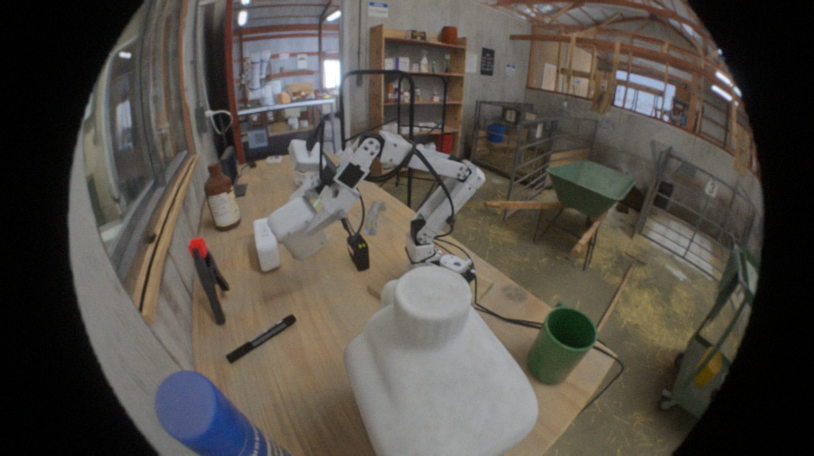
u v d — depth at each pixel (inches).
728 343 35.92
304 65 284.72
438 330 5.14
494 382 5.35
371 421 5.00
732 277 22.17
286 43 260.60
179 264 16.94
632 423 31.66
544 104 164.87
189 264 19.65
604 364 13.87
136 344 6.91
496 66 149.10
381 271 22.21
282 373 13.38
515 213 105.47
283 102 143.09
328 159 12.71
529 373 14.04
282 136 180.90
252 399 11.52
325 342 15.75
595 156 145.98
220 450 4.45
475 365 5.52
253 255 22.90
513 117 123.77
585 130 146.59
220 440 4.52
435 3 109.19
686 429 21.65
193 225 24.52
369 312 18.27
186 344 12.97
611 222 102.20
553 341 12.02
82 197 4.59
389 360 5.59
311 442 10.10
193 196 27.20
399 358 5.53
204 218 28.31
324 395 12.58
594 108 136.40
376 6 95.85
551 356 12.29
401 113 128.06
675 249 83.41
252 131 150.27
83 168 4.58
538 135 93.49
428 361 5.42
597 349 15.01
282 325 15.85
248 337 15.20
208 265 16.36
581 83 329.05
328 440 10.35
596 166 88.44
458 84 129.82
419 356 5.48
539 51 249.77
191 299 17.34
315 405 11.97
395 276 20.83
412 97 59.35
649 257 79.22
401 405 4.90
